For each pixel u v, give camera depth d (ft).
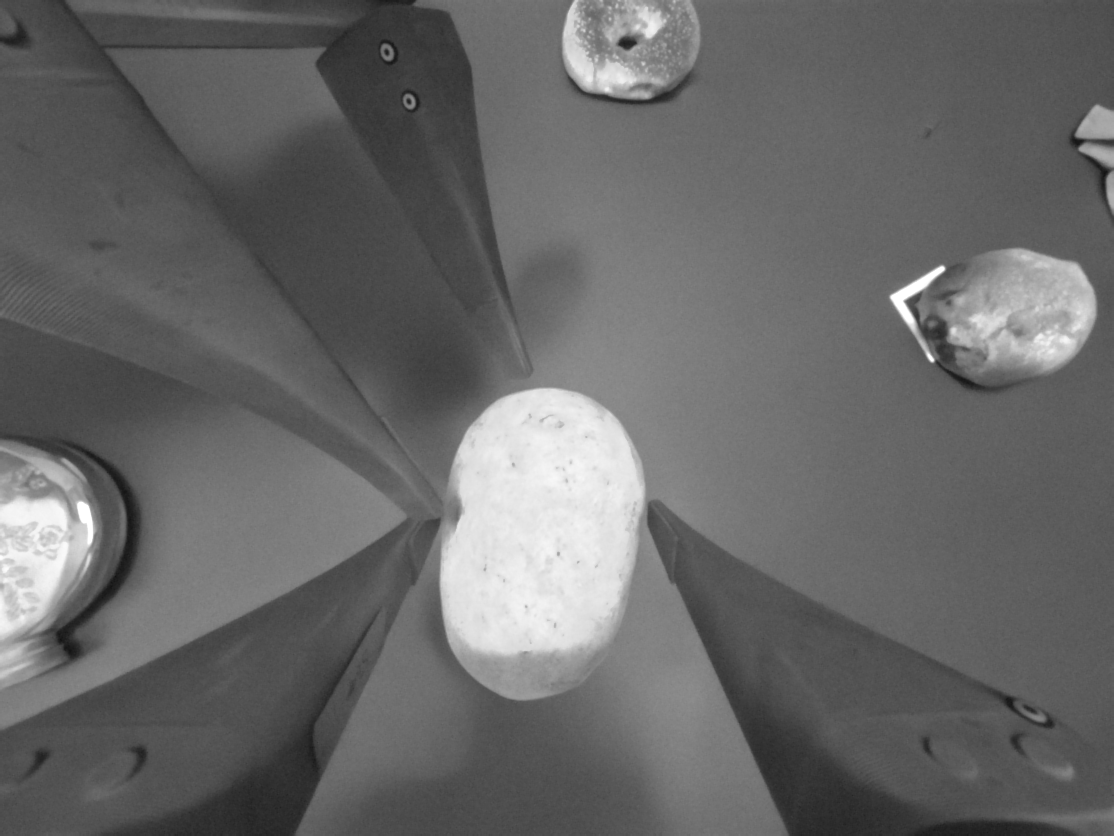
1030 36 1.275
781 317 1.010
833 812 0.169
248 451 0.807
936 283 1.014
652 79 0.987
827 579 0.925
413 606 0.805
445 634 0.805
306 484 0.812
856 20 1.189
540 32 1.040
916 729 0.173
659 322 0.964
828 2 1.185
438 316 0.897
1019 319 0.897
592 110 1.026
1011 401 1.063
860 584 0.934
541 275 0.943
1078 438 1.074
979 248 1.124
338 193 0.908
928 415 1.024
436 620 0.806
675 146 1.043
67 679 0.715
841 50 1.164
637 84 0.993
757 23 1.138
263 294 0.216
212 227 0.196
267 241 0.872
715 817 0.820
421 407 0.863
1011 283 0.902
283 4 0.265
